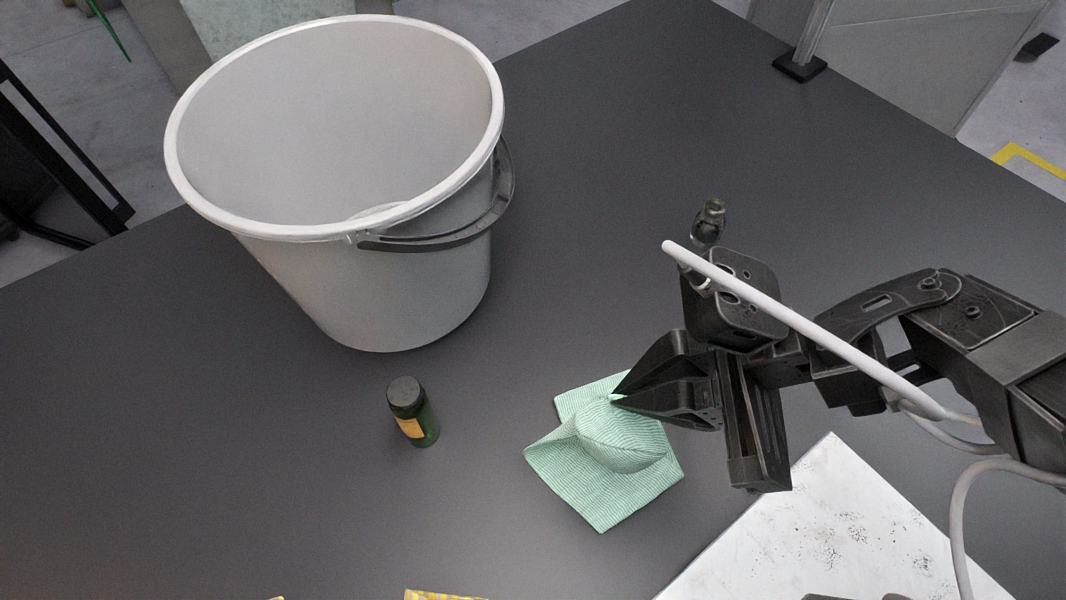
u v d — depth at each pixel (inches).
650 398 15.33
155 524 20.78
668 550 20.08
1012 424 10.29
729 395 13.98
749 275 11.75
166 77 83.54
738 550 19.58
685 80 35.03
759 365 13.20
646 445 16.26
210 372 24.21
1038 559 19.78
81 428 22.87
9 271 63.82
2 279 63.20
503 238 28.15
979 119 76.27
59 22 92.08
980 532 20.30
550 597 19.30
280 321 25.60
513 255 27.55
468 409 23.14
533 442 22.33
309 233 16.00
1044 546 20.02
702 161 31.03
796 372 13.48
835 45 55.51
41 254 65.14
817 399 23.20
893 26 54.76
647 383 16.61
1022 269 26.73
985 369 10.07
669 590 18.92
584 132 32.47
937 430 12.03
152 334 25.29
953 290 11.65
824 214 28.79
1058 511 20.67
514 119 33.17
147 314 25.89
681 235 28.13
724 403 13.97
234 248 27.99
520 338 24.96
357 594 19.42
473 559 19.99
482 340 24.93
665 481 20.89
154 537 20.53
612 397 16.65
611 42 37.38
